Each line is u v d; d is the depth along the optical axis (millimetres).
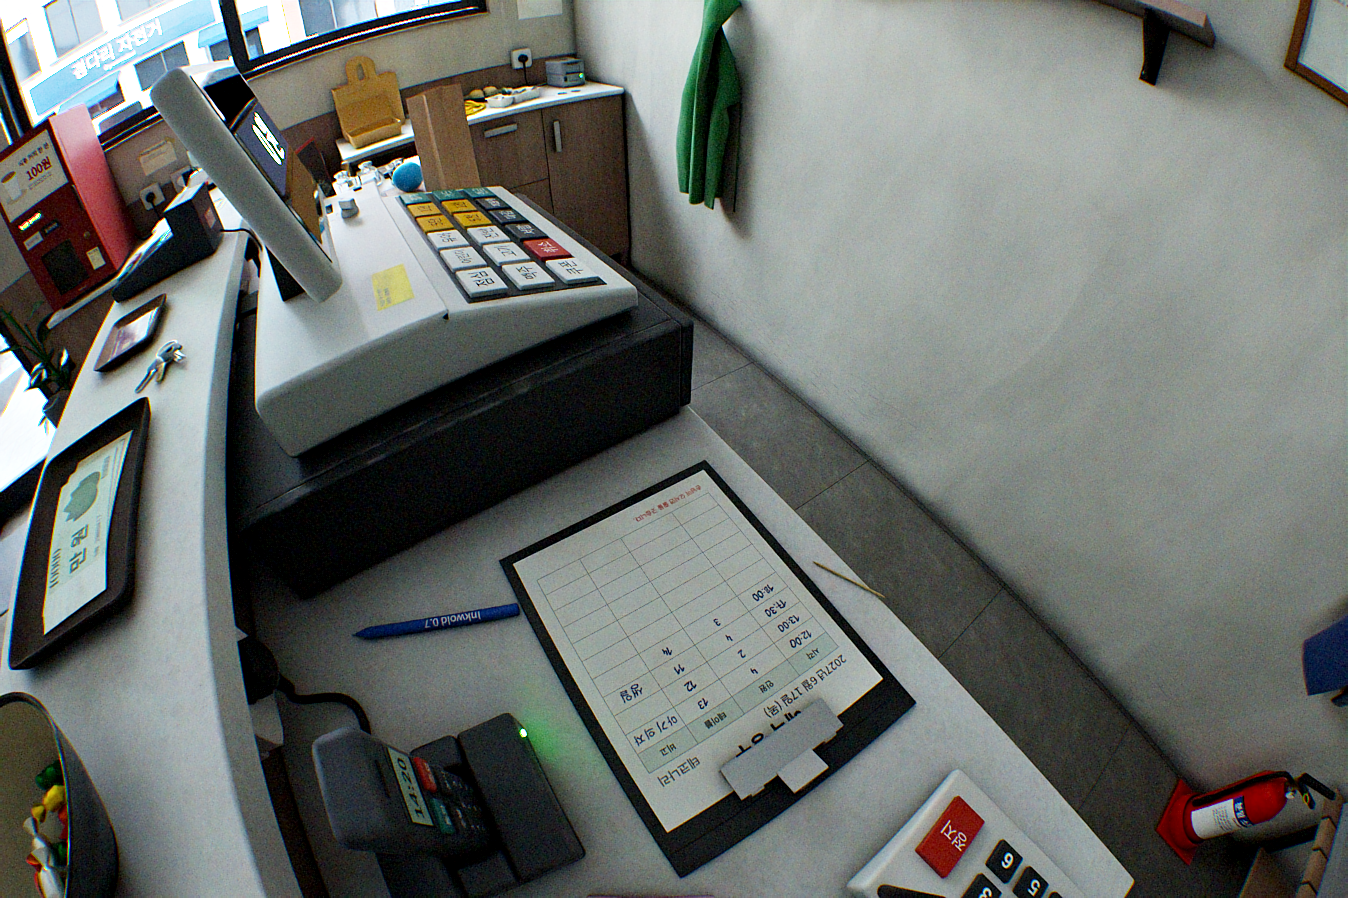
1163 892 671
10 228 767
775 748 305
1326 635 455
